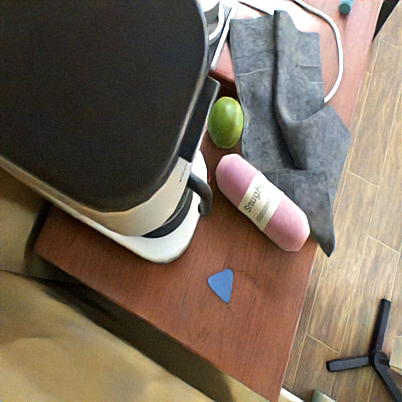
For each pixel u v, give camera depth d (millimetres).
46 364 287
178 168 276
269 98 573
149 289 527
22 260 562
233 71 576
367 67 1579
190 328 514
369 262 1383
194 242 542
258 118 577
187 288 527
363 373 1291
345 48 618
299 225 487
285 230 489
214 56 582
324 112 564
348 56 614
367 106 1535
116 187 234
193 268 533
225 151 576
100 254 540
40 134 243
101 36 260
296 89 583
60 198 302
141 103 248
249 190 499
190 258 537
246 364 502
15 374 239
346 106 592
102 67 255
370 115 1525
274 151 571
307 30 627
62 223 551
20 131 244
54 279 705
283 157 568
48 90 251
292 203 505
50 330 379
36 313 409
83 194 233
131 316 849
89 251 541
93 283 530
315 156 552
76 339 405
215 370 822
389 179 1459
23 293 460
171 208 322
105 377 341
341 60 606
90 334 464
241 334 511
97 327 527
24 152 240
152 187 237
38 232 584
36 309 425
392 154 1484
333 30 626
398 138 1500
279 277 529
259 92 563
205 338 511
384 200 1439
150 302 523
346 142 575
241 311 519
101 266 535
